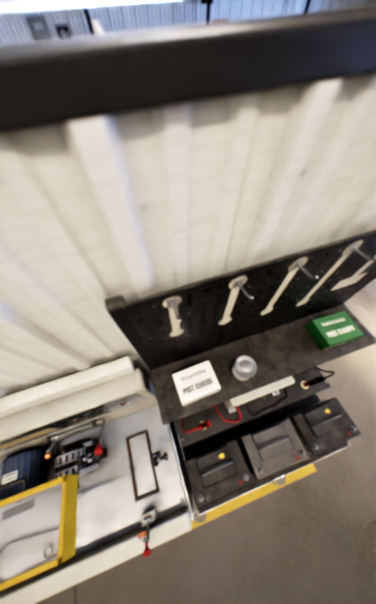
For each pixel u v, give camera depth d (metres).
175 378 0.685
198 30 0.180
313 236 0.480
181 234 0.340
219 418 1.029
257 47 0.178
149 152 0.234
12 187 0.214
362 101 0.258
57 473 0.862
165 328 0.511
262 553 1.353
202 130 0.233
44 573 0.800
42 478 0.946
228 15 4.409
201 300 0.452
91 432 1.088
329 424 1.006
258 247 0.416
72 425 0.834
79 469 0.889
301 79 0.207
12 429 0.650
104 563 0.779
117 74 0.165
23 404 0.604
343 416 1.034
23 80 0.152
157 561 1.354
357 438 1.668
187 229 0.338
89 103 0.173
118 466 1.004
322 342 0.766
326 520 1.423
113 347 0.632
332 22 0.181
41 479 0.944
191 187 0.286
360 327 0.828
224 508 1.477
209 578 1.305
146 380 0.814
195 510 1.479
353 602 1.231
